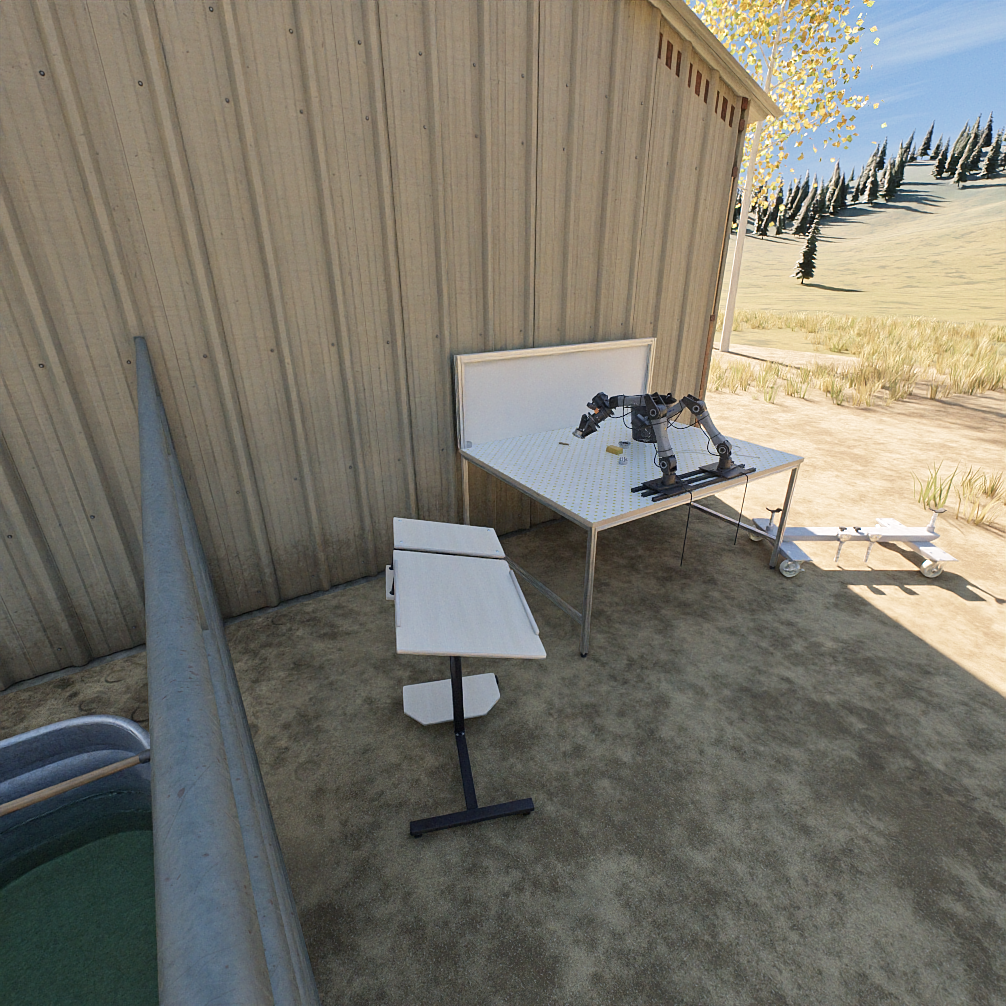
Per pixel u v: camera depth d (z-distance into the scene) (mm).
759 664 2594
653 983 1432
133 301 2239
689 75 3411
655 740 2176
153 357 2357
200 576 955
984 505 4334
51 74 1902
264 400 2673
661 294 3896
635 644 2739
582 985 1429
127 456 2432
